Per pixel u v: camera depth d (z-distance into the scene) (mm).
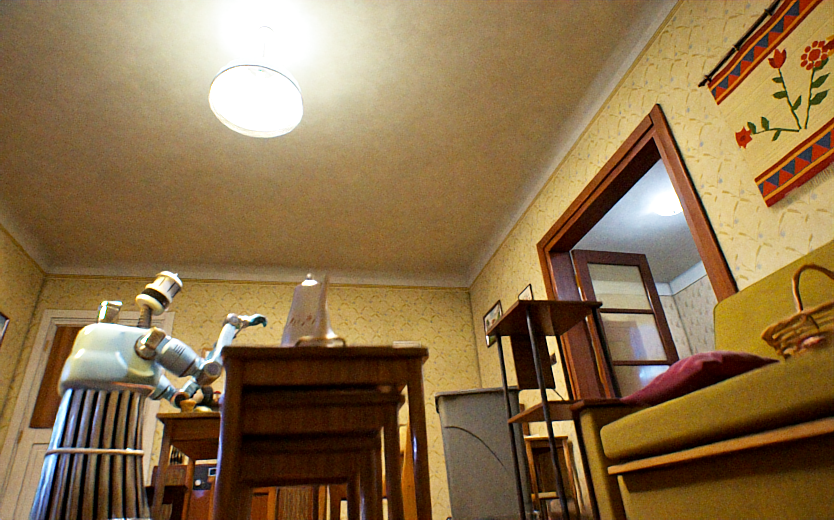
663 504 1341
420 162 4008
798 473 985
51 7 2626
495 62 3179
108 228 4506
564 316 2149
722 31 2398
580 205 3554
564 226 3783
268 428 933
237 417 870
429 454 4820
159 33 2816
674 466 1317
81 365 2012
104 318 2216
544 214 4107
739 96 2282
